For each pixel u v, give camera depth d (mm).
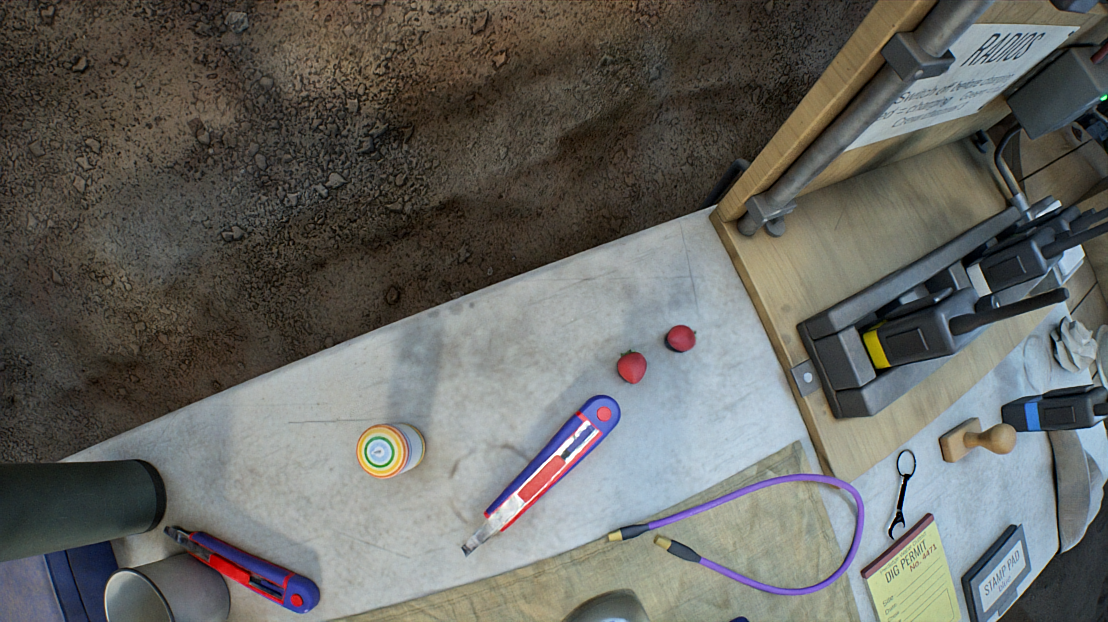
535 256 1037
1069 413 252
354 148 724
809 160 257
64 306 680
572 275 383
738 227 375
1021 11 144
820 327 318
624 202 1051
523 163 887
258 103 604
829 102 208
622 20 740
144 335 819
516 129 825
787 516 328
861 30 164
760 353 365
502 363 365
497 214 947
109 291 716
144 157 583
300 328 967
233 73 560
